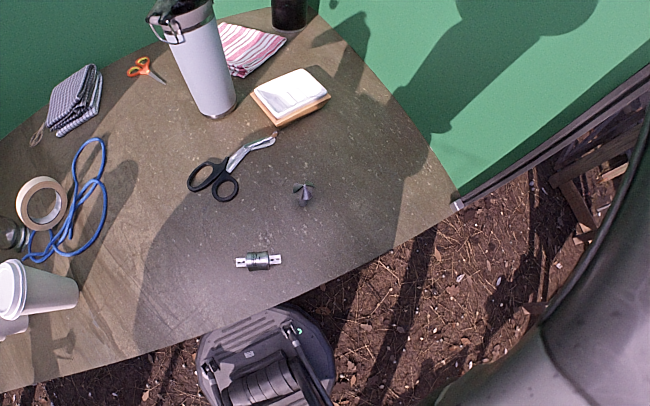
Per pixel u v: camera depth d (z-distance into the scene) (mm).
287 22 508
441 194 416
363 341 989
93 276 308
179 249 344
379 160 426
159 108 430
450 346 999
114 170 376
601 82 123
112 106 426
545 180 1422
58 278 255
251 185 390
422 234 1178
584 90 145
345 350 970
